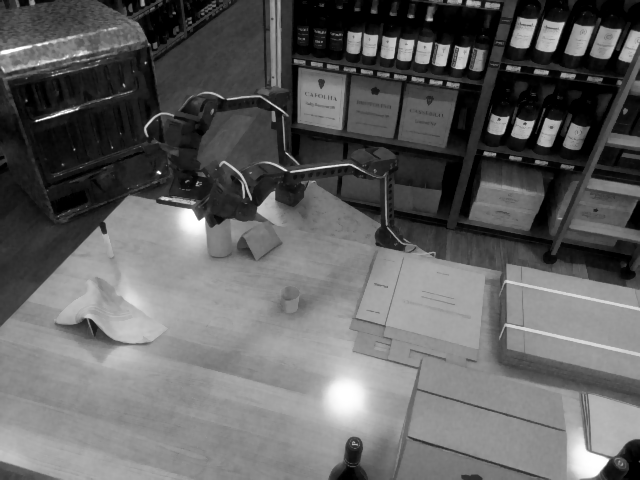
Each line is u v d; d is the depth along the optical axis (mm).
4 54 2431
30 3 3355
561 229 2783
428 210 3138
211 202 1298
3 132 2899
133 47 2783
